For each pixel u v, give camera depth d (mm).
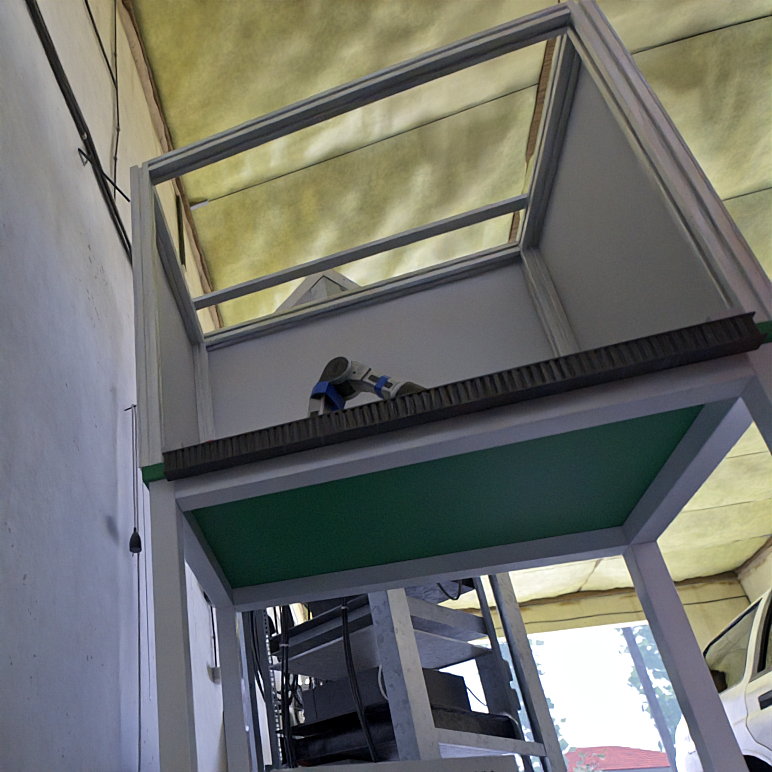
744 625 3256
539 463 1141
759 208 4105
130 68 3107
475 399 962
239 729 1470
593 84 1280
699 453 1042
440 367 1709
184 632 1043
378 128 3644
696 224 978
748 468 6819
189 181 3946
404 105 3518
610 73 1142
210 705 2571
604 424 1045
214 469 1109
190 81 3395
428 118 3649
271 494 1215
